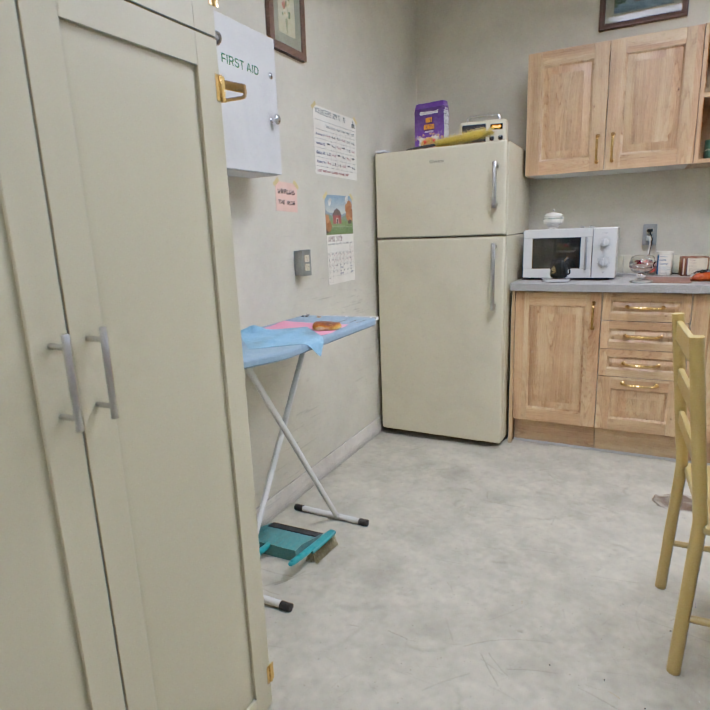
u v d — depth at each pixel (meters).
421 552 2.076
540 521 2.261
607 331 2.737
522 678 1.481
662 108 2.662
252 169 1.860
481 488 2.566
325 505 2.462
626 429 2.795
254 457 2.229
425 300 2.999
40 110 0.776
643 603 1.754
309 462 2.622
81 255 0.849
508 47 3.202
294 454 2.498
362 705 1.416
